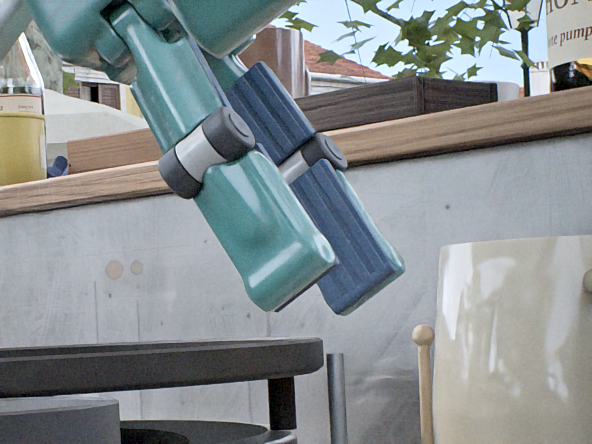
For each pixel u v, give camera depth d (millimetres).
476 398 784
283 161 522
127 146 1395
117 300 1272
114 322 1275
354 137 1051
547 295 772
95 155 1423
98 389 793
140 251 1248
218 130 456
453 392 798
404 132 1018
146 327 1245
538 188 959
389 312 1051
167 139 474
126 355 798
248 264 459
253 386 1153
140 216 1247
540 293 773
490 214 986
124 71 502
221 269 1176
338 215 503
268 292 456
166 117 471
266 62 1210
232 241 461
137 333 1253
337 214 503
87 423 583
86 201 1277
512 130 954
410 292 1037
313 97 1095
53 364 785
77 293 1312
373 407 1064
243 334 1160
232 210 458
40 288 1352
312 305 1105
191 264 1202
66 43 489
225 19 240
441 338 813
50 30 491
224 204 459
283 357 872
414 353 1036
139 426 1118
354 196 504
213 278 1183
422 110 1033
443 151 1003
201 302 1194
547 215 955
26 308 1368
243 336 1160
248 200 457
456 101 1057
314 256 449
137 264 1251
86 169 1432
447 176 1011
